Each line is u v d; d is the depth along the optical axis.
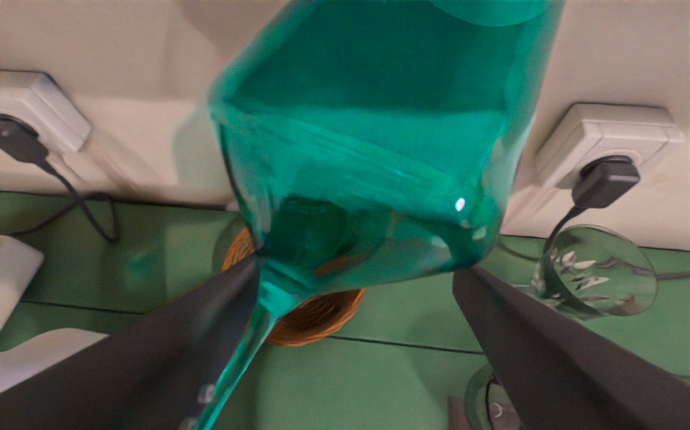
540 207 0.457
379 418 0.384
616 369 0.060
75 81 0.356
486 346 0.093
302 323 0.438
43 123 0.352
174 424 0.062
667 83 0.282
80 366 0.059
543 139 0.352
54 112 0.360
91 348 0.065
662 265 0.470
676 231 0.468
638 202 0.423
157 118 0.390
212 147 0.425
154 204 0.576
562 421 0.060
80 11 0.287
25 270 0.458
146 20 0.287
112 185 0.536
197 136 0.410
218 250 0.499
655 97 0.295
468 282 0.108
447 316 0.441
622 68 0.276
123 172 0.499
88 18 0.292
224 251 0.498
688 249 0.505
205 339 0.075
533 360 0.070
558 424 0.061
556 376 0.062
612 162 0.297
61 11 0.289
